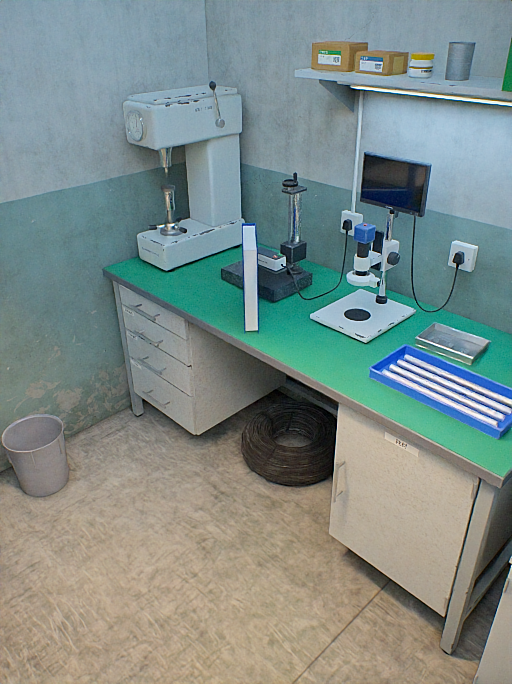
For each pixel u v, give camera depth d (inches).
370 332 76.70
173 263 95.57
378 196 77.24
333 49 73.86
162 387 101.10
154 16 90.63
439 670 70.89
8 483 98.74
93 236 97.09
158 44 92.80
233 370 100.20
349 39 79.44
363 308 82.57
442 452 59.01
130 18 88.04
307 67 86.03
